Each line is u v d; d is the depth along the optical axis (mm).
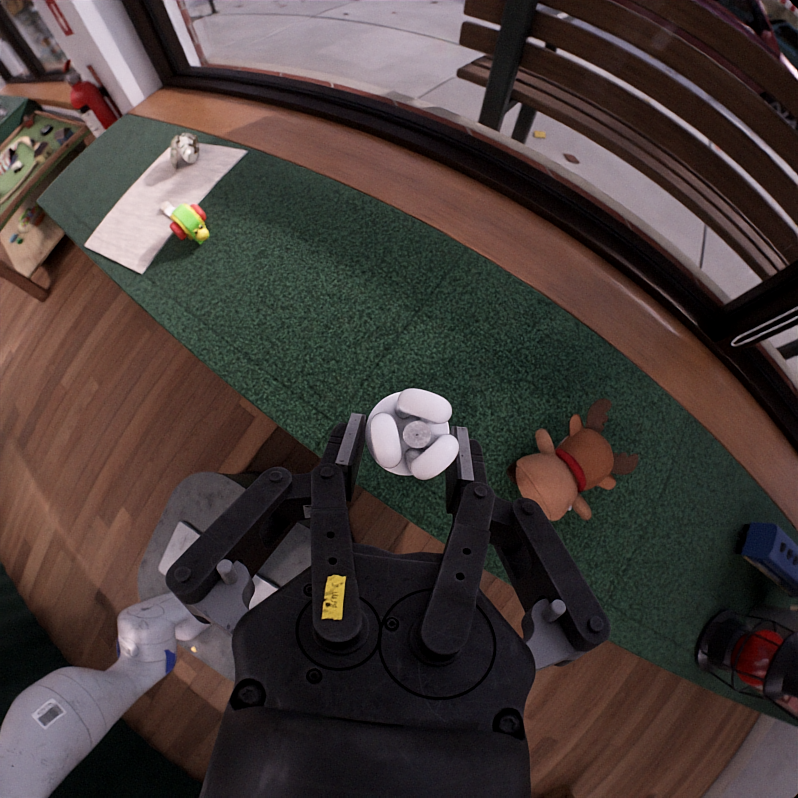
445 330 492
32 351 1089
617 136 611
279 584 660
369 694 62
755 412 473
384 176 563
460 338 490
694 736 730
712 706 763
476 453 147
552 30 429
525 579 104
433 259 520
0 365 1073
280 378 473
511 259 524
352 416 155
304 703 58
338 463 129
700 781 637
